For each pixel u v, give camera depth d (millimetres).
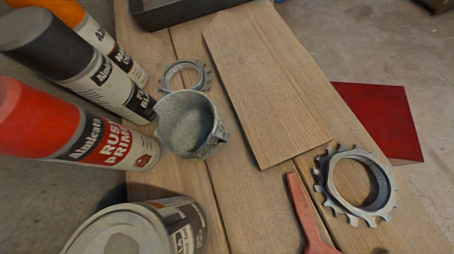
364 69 1271
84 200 224
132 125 329
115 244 143
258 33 375
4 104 115
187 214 199
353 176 259
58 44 163
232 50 361
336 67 1300
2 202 152
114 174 289
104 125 191
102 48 262
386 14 1482
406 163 666
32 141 132
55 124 142
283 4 1655
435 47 1297
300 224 232
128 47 421
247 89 317
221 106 330
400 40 1353
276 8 1640
